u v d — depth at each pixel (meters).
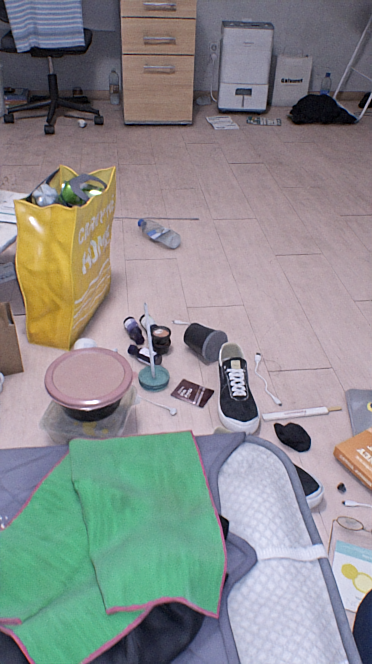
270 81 3.691
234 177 2.660
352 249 2.112
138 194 2.458
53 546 0.766
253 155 2.919
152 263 1.974
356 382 1.499
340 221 2.308
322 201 2.467
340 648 0.712
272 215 2.332
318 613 0.733
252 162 2.834
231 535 0.812
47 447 0.944
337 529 1.133
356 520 1.103
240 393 1.355
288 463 0.941
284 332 1.670
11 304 1.738
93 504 0.802
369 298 1.839
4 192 1.766
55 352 1.557
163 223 2.235
